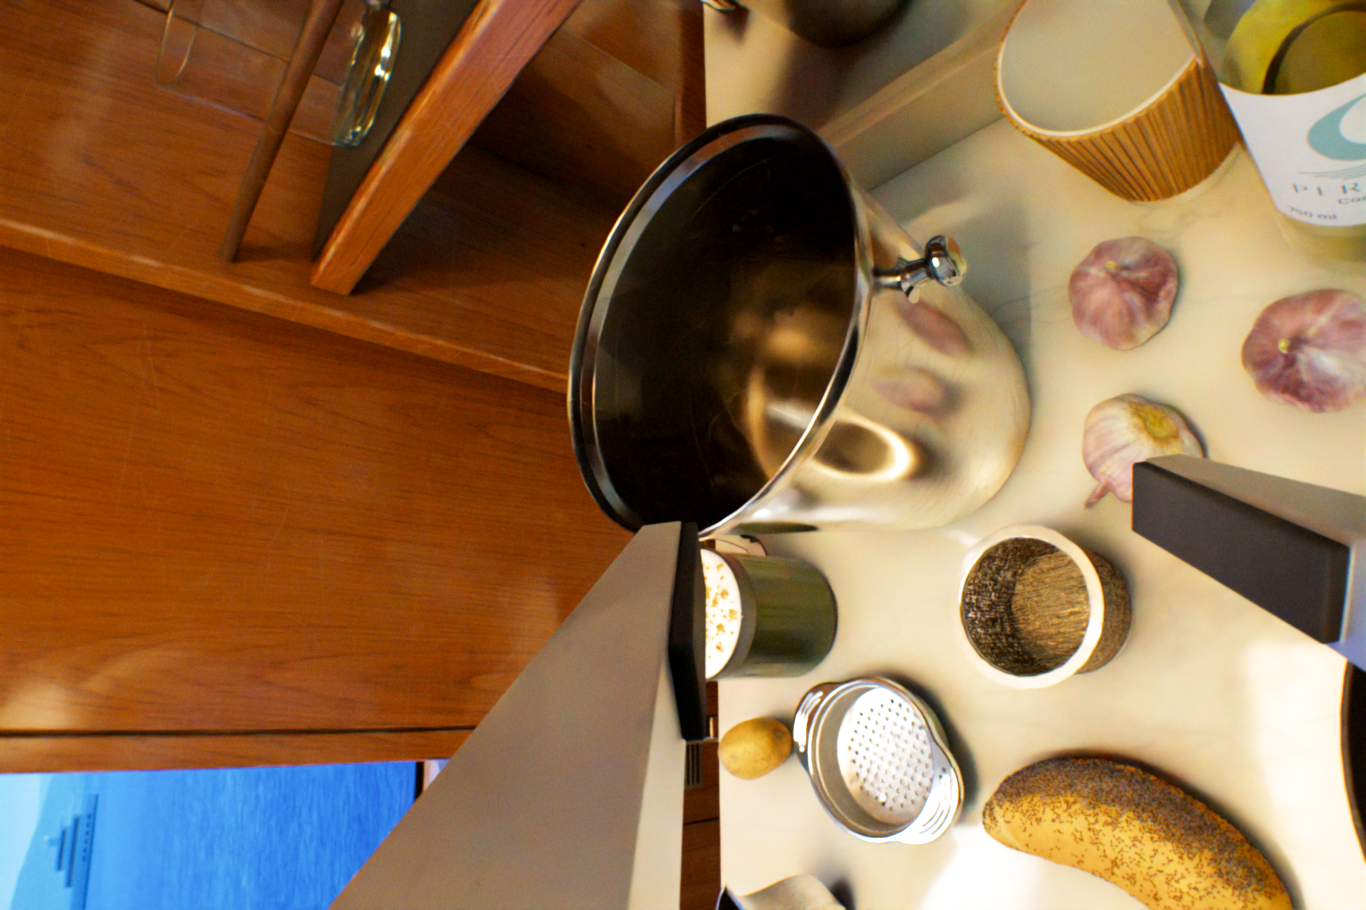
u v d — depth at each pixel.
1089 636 0.312
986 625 0.378
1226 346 0.338
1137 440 0.323
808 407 0.502
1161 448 0.319
